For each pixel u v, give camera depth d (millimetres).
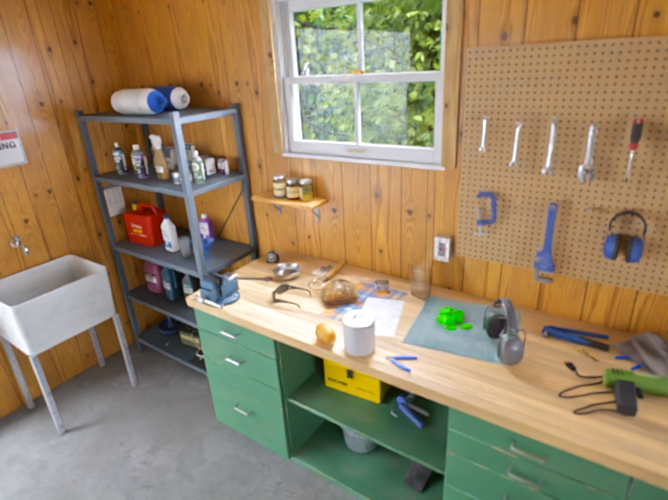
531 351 1674
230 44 2400
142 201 3321
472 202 1907
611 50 1454
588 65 1504
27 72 2561
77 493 2234
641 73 1431
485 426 1464
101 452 2469
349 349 1712
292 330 1898
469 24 1695
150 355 3291
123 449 2481
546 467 1384
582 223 1687
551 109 1614
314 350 1796
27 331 2348
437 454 1765
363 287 2213
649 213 1551
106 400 2862
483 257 1966
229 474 2292
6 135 2522
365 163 2176
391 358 1674
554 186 1698
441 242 2042
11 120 2537
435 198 2028
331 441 2322
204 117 2325
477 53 1690
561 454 1338
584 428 1322
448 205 2004
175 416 2698
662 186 1503
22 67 2536
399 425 1916
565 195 1687
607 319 1780
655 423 1324
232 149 2673
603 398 1430
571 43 1510
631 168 1536
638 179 1535
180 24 2561
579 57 1511
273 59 2255
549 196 1721
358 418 1967
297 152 2439
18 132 2576
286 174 2495
